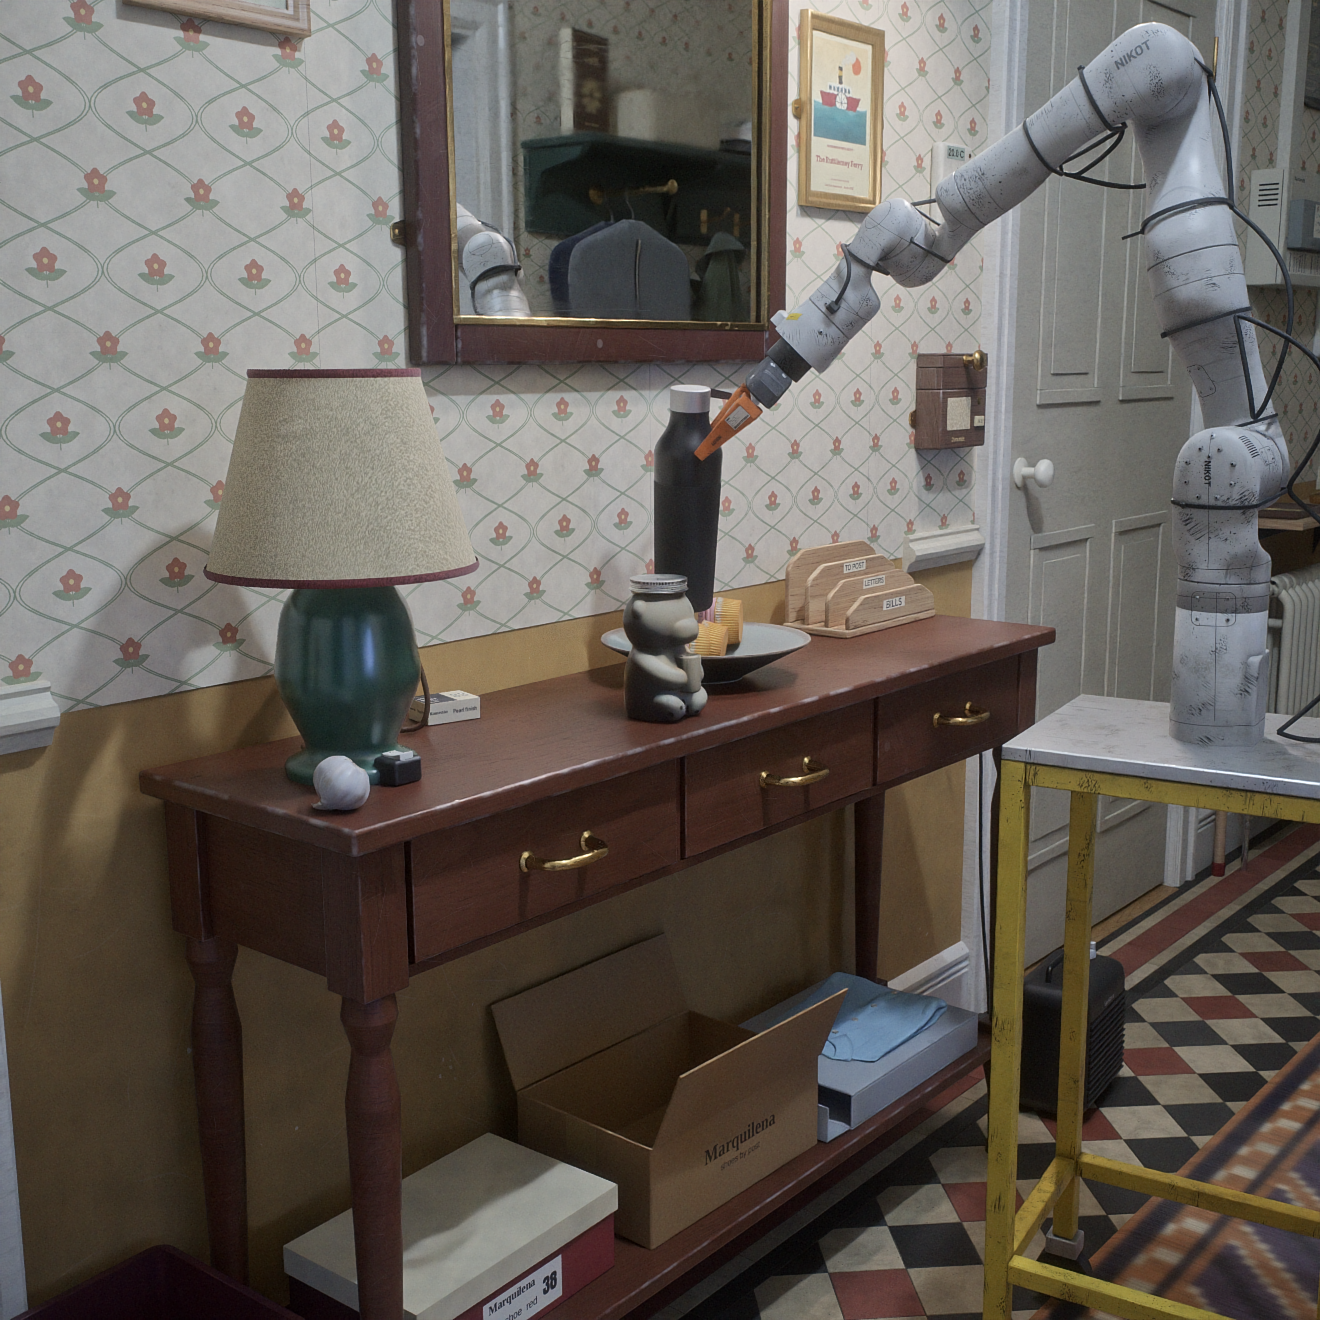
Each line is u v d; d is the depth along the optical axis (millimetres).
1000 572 2795
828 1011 1968
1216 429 1610
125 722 1511
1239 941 3304
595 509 1987
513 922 1501
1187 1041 2823
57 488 1429
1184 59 1593
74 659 1461
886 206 1782
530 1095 1940
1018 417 2835
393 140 1675
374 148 1657
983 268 2664
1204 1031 2865
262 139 1551
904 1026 2252
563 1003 2014
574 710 1759
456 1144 1931
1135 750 1639
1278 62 3568
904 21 2393
